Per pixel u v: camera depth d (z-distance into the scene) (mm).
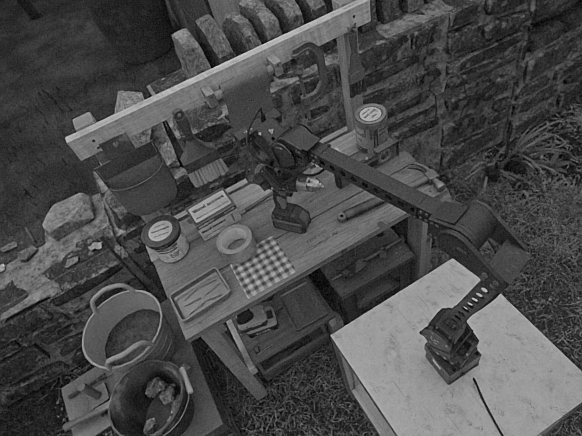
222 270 1267
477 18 1689
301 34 1151
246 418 1671
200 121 1483
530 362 1094
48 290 1640
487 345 1138
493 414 1040
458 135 2066
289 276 1212
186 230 1386
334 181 1394
